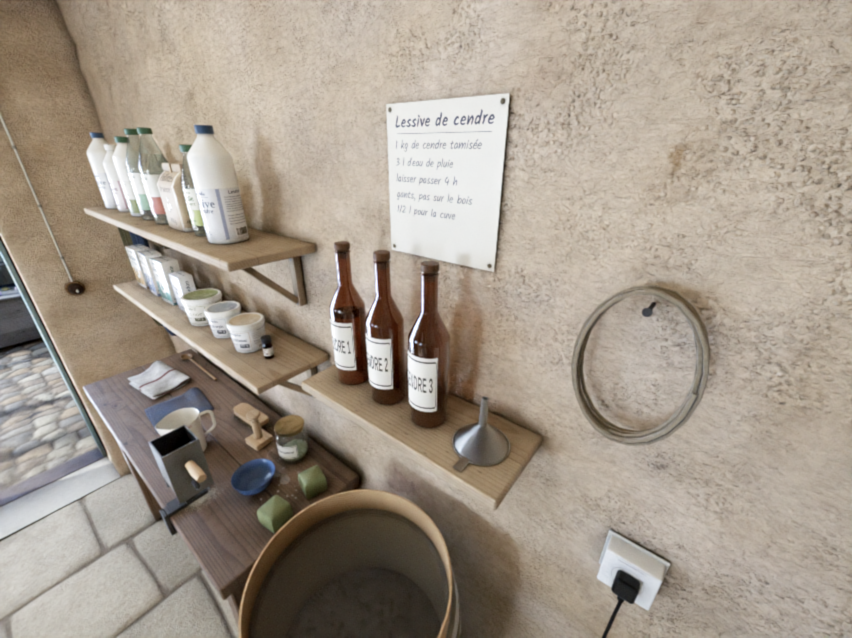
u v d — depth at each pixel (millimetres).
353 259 875
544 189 532
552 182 524
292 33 752
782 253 398
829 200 367
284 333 1161
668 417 533
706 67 392
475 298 683
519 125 518
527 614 898
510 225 577
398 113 630
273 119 872
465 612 1097
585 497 667
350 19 650
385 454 1064
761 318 427
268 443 1292
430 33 565
